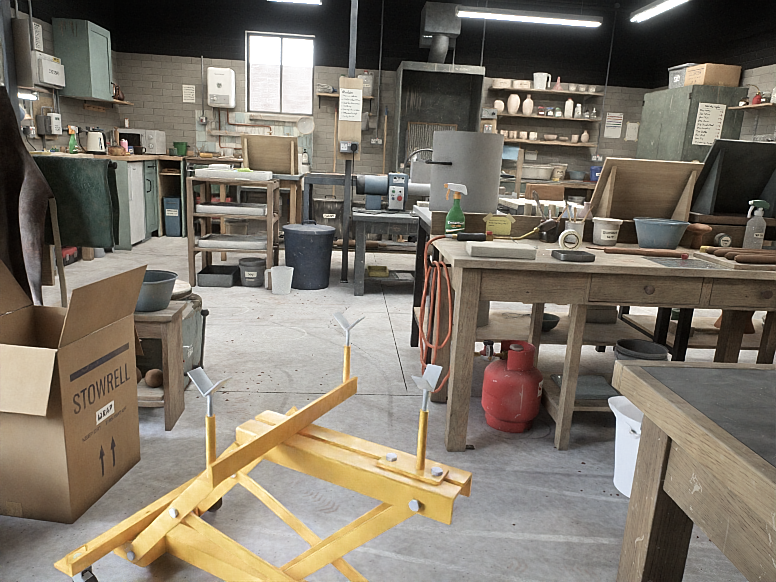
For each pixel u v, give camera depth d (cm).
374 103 690.6
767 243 497.3
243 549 127.0
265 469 196.1
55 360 151.6
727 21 572.6
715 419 72.8
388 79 685.4
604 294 205.1
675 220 247.8
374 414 241.8
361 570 151.4
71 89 527.5
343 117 449.9
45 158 193.0
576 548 164.9
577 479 200.9
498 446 220.8
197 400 245.4
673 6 514.2
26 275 200.3
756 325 324.8
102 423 173.4
